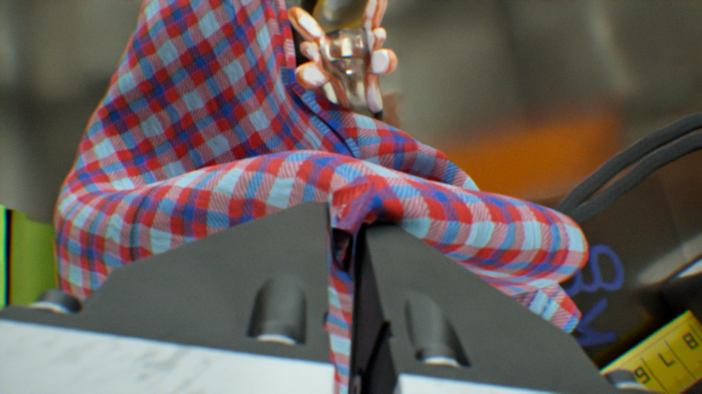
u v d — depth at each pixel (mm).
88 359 59
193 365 61
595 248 205
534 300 193
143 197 175
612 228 207
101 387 57
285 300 84
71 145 244
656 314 198
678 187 207
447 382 67
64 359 58
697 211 204
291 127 203
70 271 196
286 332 72
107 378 58
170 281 79
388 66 185
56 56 256
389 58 184
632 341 197
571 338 87
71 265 195
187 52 222
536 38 229
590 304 201
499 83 226
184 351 62
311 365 64
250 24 210
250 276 85
